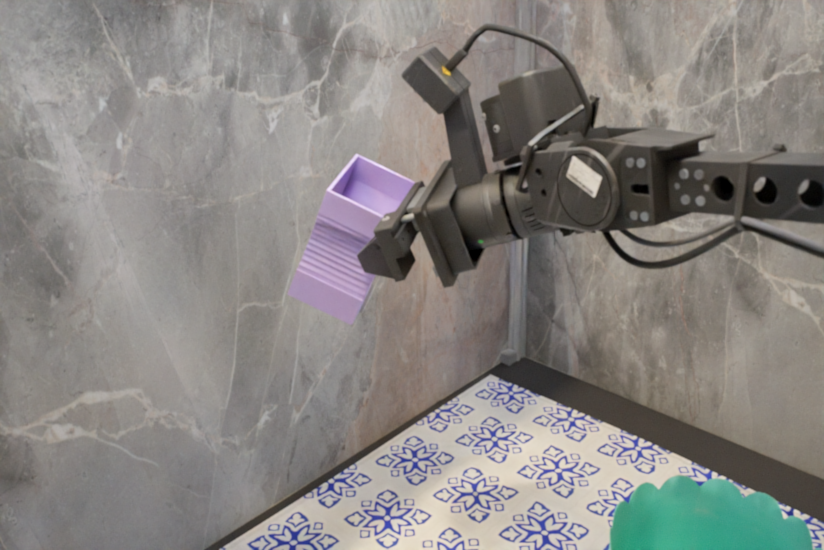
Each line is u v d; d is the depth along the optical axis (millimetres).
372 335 1013
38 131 649
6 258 657
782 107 873
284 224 861
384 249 606
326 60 842
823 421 956
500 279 1187
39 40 631
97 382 748
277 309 886
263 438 923
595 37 1000
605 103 1020
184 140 747
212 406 856
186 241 778
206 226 790
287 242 870
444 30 959
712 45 903
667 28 933
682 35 923
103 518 794
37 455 724
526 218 612
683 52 929
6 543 725
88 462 764
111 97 685
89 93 671
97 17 659
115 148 700
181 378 817
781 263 929
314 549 895
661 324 1068
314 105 847
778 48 856
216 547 903
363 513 946
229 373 861
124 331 755
